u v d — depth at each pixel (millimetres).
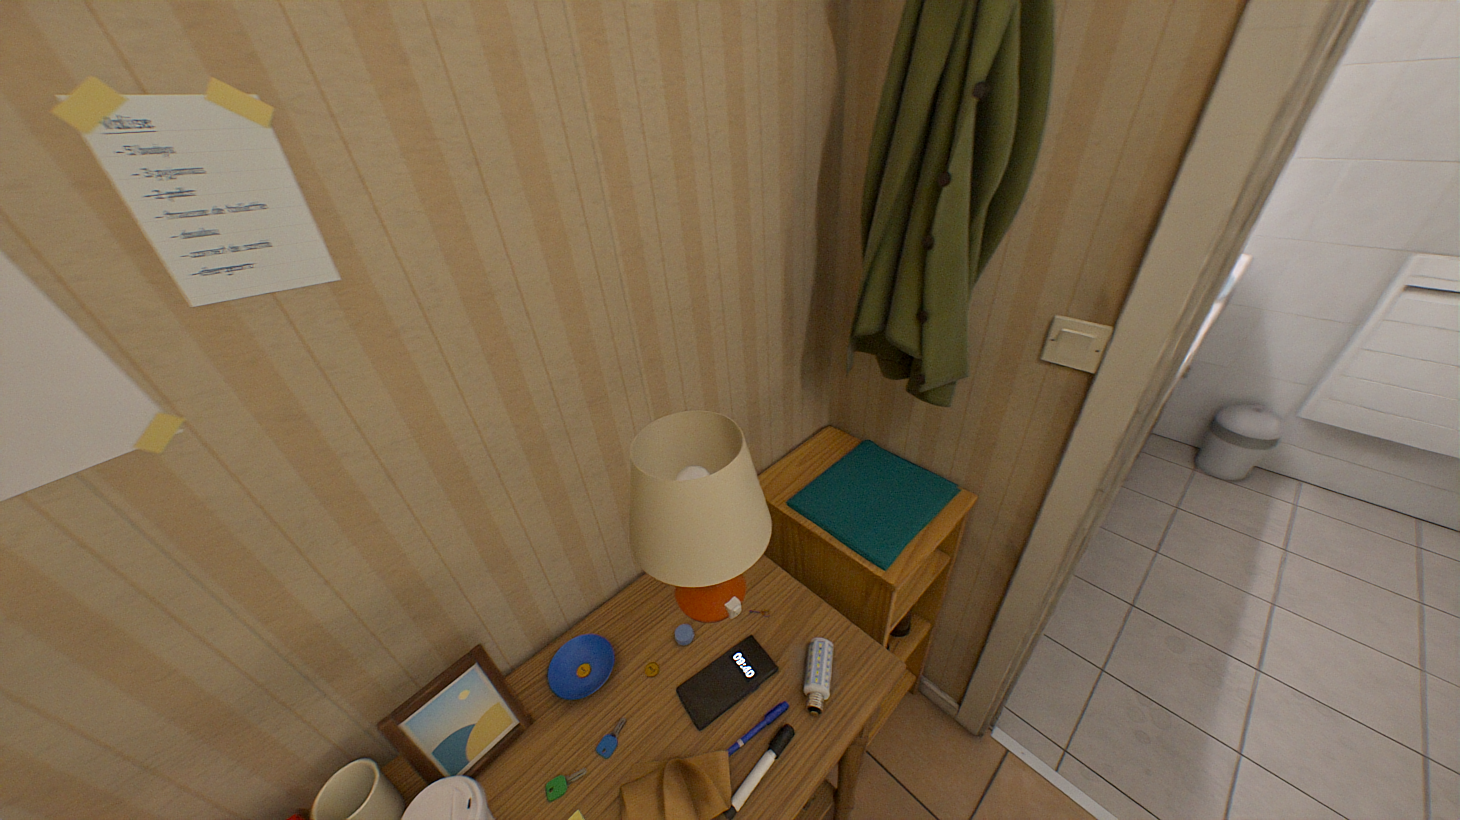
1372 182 1521
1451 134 1389
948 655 1262
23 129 321
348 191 442
